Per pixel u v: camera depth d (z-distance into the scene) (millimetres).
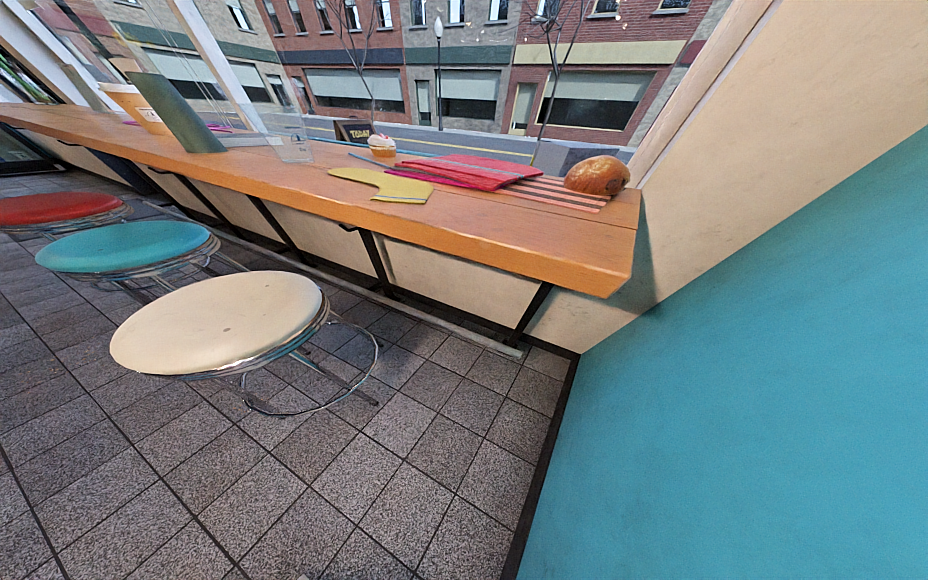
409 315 1259
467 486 701
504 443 797
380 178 384
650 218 492
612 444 476
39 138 2623
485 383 969
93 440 741
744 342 337
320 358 1020
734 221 433
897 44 255
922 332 194
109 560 556
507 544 611
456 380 973
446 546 603
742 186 393
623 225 284
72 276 577
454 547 602
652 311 644
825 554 176
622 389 558
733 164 378
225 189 1376
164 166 477
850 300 251
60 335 1040
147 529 598
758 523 218
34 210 751
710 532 247
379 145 526
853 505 177
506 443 798
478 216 281
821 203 352
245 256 1629
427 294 1238
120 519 609
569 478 547
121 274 597
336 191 328
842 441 200
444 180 389
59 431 755
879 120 293
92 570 543
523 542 560
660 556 278
